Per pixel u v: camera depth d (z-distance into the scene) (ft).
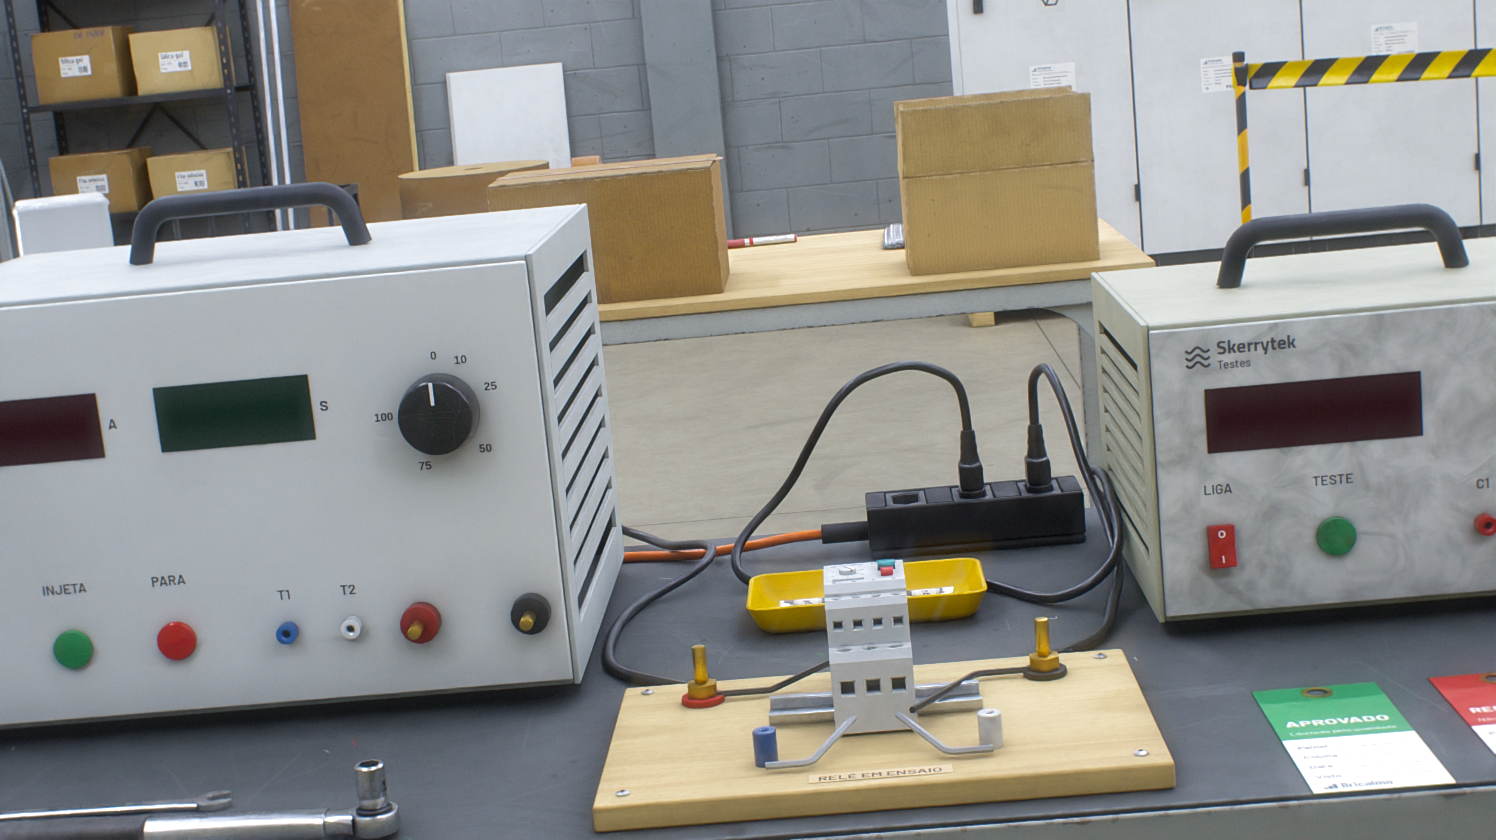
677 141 31.679
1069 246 11.465
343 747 4.342
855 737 3.967
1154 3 25.473
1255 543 4.458
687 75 31.494
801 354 25.408
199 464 4.399
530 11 31.881
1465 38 25.430
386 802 3.820
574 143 32.225
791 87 31.964
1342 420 4.401
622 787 3.825
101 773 4.325
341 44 31.857
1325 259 5.061
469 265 4.317
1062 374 22.587
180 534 4.428
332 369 4.353
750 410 22.253
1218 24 25.494
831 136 32.080
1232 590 4.478
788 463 19.562
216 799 4.098
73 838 3.821
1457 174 25.731
